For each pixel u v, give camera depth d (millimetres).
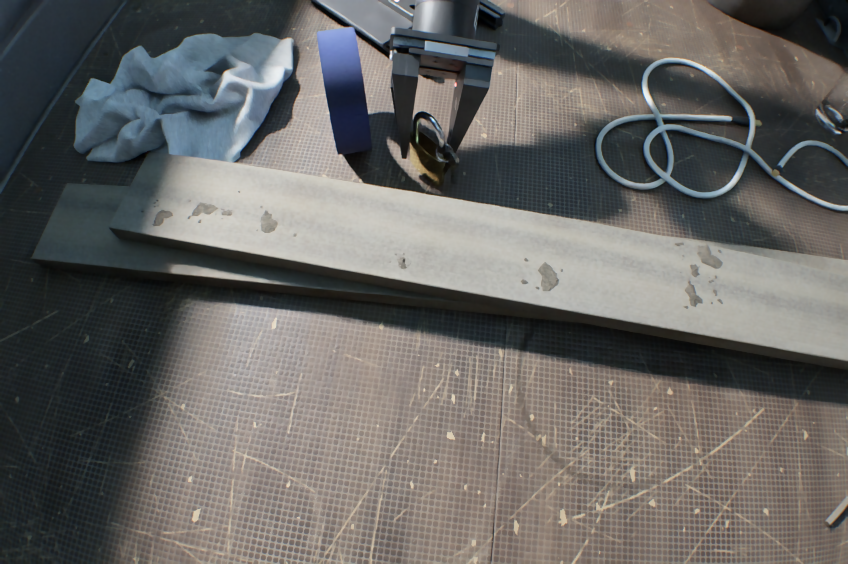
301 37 574
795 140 524
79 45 553
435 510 345
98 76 546
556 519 343
